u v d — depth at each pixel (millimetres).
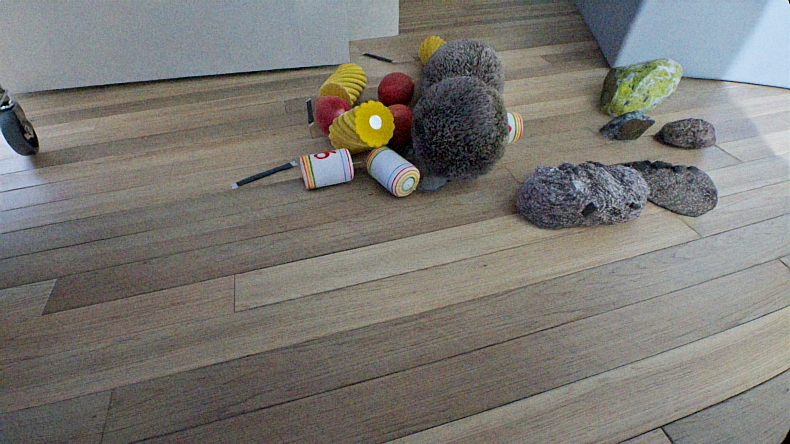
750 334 380
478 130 482
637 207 466
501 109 498
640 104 676
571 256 465
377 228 509
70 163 645
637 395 341
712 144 610
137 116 765
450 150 493
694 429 317
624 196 465
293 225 517
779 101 754
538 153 630
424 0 1365
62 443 320
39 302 432
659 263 453
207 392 353
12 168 639
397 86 699
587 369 360
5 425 329
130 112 780
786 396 330
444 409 338
